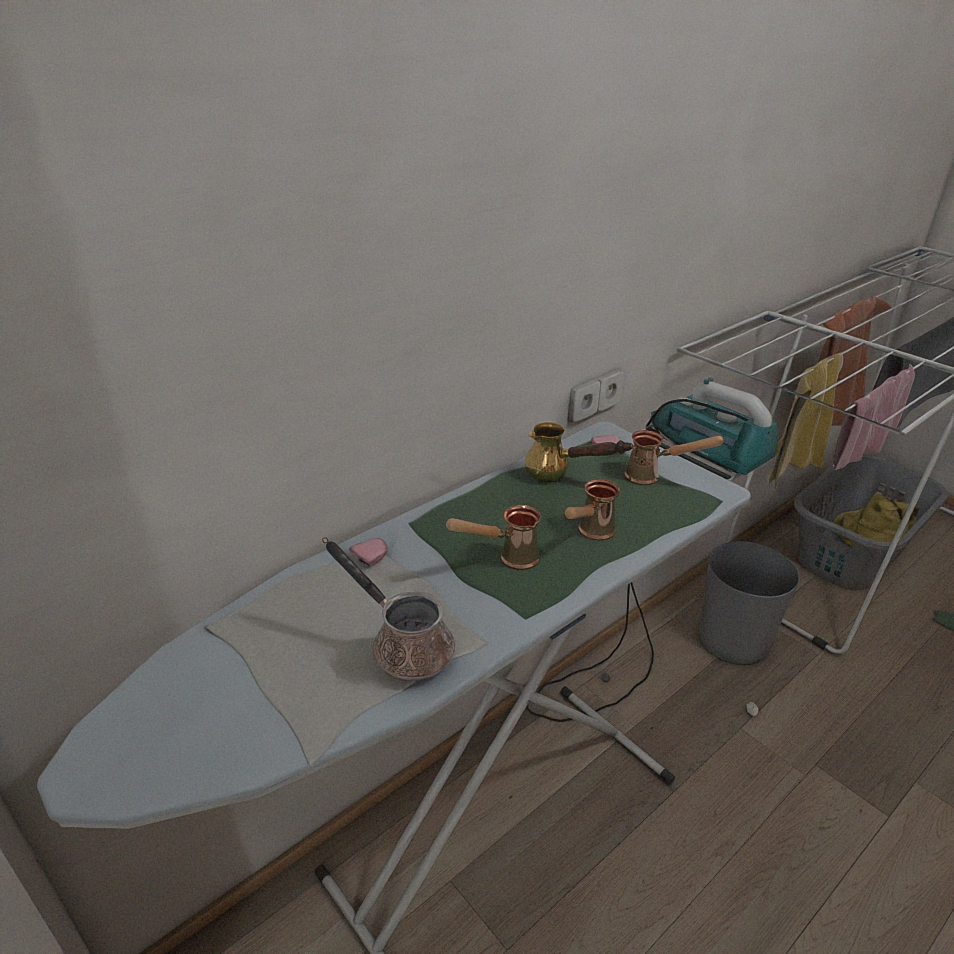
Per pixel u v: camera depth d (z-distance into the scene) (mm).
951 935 1577
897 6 1855
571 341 1573
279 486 1231
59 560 1035
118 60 831
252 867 1627
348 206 1095
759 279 1985
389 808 1815
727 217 1759
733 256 1851
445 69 1103
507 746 1966
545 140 1289
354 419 1275
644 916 1606
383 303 1211
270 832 1616
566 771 1904
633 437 1417
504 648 1074
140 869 1401
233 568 1241
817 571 2539
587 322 1581
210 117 919
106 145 858
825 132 1886
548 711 2063
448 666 1044
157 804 865
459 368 1389
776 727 2023
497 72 1165
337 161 1053
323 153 1035
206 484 1138
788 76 1678
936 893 1651
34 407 928
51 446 962
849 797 1847
